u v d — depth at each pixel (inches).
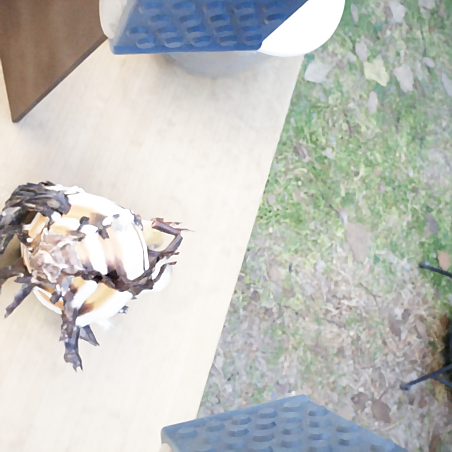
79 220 8.23
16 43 10.11
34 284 8.74
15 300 8.70
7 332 10.14
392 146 69.35
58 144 11.15
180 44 3.71
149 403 11.34
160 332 11.69
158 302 11.77
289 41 11.60
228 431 3.53
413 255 68.49
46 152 11.01
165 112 12.54
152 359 11.51
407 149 70.85
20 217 10.10
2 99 10.71
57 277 8.29
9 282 10.29
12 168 10.62
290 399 3.96
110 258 8.54
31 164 10.82
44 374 10.37
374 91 69.08
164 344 11.70
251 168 13.55
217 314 12.46
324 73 64.98
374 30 70.89
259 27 3.66
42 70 9.42
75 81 11.54
